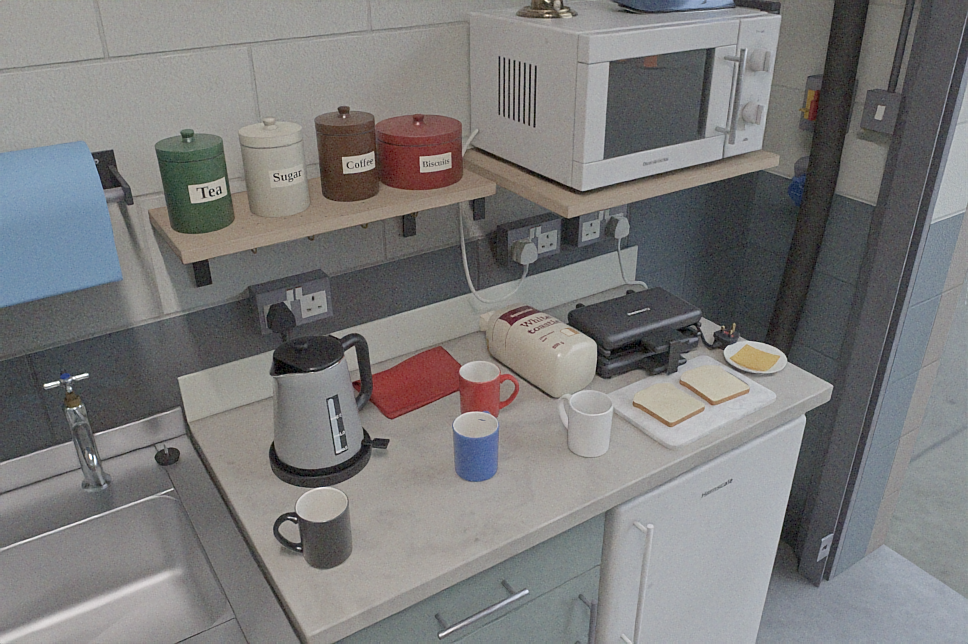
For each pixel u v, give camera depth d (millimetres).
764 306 2319
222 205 1248
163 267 1406
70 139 1244
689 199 2097
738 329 2428
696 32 1363
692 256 2196
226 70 1333
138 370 1455
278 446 1374
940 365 3419
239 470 1408
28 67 1175
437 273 1741
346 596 1153
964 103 1710
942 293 2012
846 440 2107
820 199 1919
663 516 1511
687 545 1605
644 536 1502
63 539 1312
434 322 1771
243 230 1255
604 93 1305
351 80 1461
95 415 1443
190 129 1218
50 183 1084
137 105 1279
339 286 1619
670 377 1649
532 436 1492
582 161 1339
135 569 1405
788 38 2021
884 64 1828
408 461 1429
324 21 1391
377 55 1469
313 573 1193
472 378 1560
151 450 1493
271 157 1258
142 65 1259
